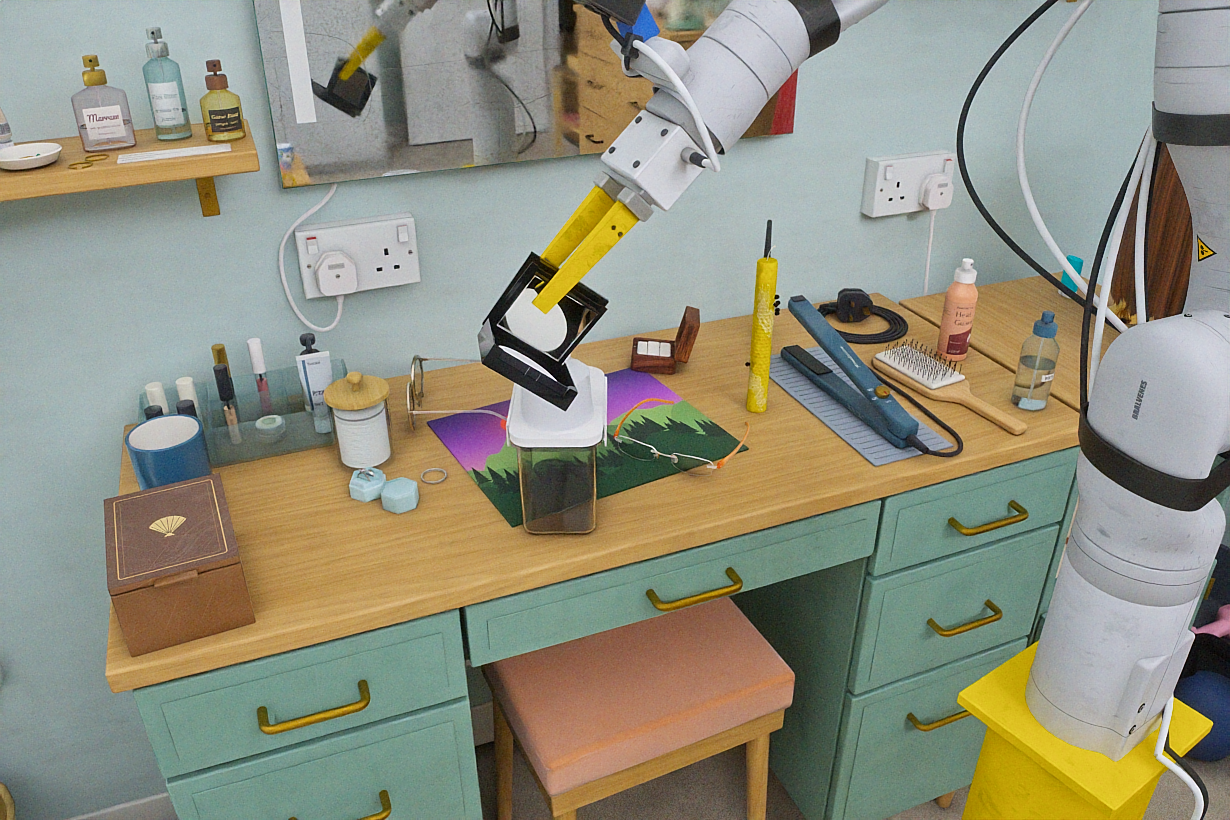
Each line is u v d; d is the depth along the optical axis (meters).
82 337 1.154
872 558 1.167
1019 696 0.752
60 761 1.412
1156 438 0.581
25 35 0.992
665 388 1.282
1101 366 0.617
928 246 1.538
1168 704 0.702
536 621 0.992
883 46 1.394
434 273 1.292
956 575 1.232
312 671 0.912
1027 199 0.664
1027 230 1.670
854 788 1.373
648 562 1.017
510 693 1.231
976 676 1.362
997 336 1.430
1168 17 0.532
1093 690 0.678
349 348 1.294
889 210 1.492
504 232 1.303
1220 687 1.626
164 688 0.860
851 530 1.114
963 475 1.143
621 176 0.737
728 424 1.204
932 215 1.510
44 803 1.434
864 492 1.089
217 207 1.142
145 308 1.168
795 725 1.441
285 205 1.177
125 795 1.485
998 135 1.550
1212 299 0.607
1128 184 0.614
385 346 1.313
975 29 1.441
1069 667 0.687
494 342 0.693
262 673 0.893
